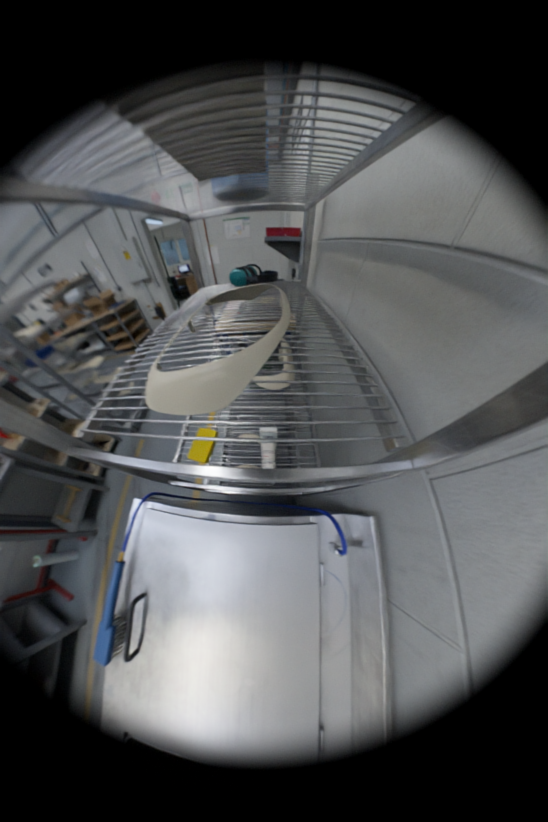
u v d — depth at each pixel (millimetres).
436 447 101
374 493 261
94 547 810
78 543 801
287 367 619
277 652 147
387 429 158
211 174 146
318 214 386
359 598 176
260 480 139
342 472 132
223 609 201
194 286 4384
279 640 162
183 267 4067
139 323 2548
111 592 175
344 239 284
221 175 155
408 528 161
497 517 59
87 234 1151
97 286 1865
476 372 90
